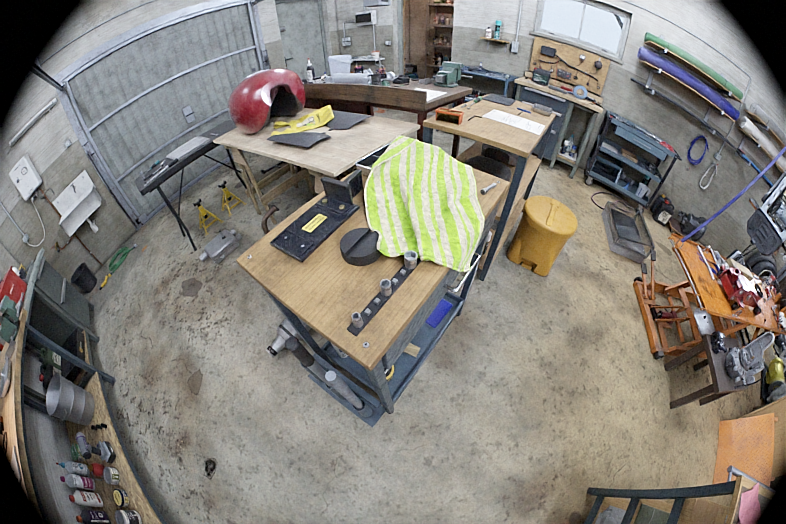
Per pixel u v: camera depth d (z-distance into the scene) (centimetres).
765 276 103.6
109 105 108.5
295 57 270.7
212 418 105.3
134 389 107.3
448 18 314.2
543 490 85.1
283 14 206.4
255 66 225.6
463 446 101.9
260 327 138.4
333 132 117.0
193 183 247.8
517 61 205.8
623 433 94.2
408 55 422.8
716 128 100.1
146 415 99.1
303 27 243.1
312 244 55.1
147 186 115.8
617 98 167.1
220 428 102.7
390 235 59.6
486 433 104.8
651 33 84.8
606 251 171.5
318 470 95.4
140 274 166.0
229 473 89.4
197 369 120.8
